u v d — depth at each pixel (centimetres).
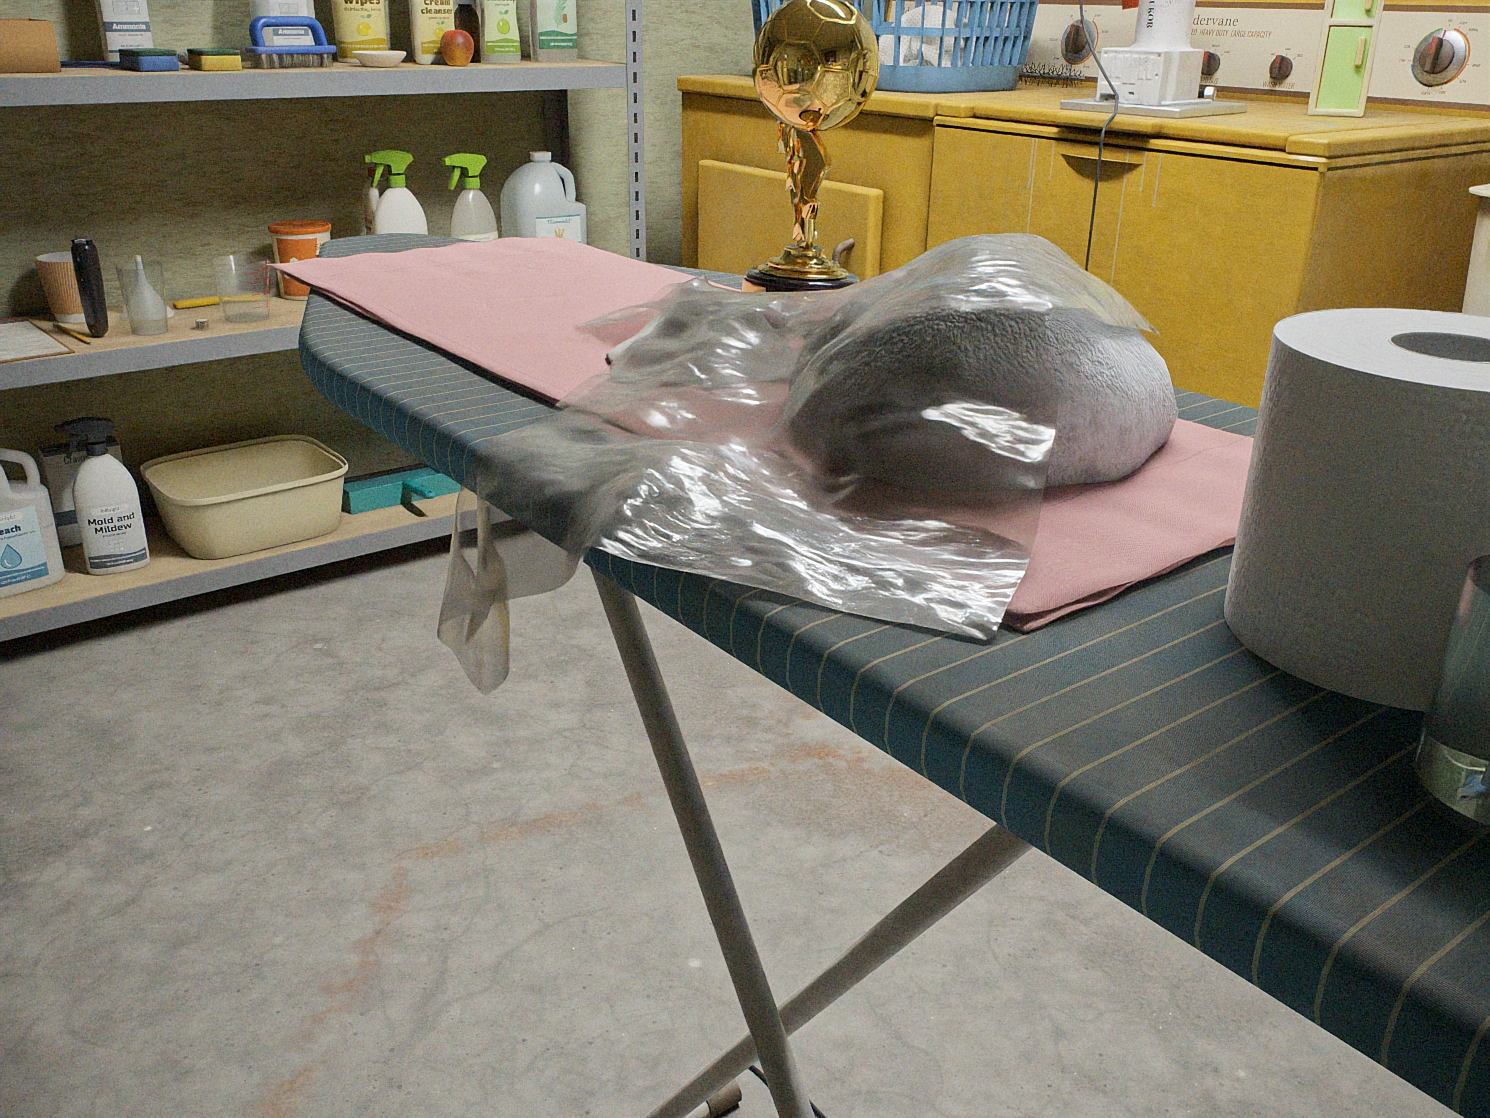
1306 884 32.1
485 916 164.3
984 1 224.1
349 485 276.3
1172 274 183.5
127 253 242.3
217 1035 145.0
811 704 44.7
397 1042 144.4
